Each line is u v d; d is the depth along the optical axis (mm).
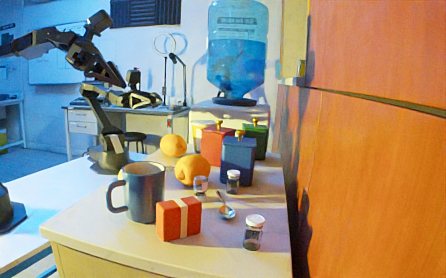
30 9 3251
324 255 291
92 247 393
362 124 223
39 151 3681
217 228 457
